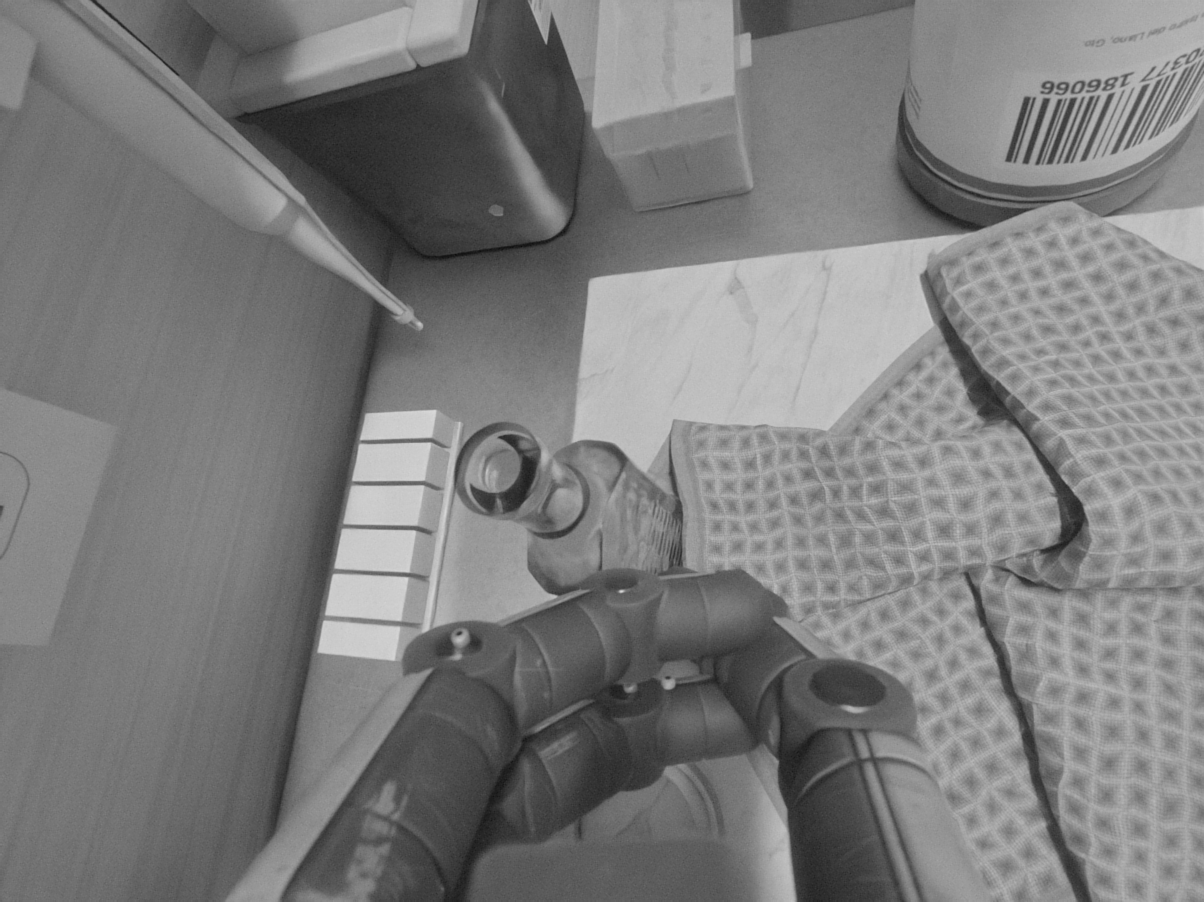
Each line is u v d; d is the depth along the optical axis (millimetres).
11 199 224
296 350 343
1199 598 211
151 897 261
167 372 276
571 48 729
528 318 353
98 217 251
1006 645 220
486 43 258
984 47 216
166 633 272
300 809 71
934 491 221
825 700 101
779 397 289
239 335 310
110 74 187
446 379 358
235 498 305
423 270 390
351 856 63
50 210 235
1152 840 191
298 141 291
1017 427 231
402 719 83
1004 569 230
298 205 257
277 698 324
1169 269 238
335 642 302
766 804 241
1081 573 200
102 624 248
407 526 313
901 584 232
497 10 268
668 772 245
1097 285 244
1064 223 252
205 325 293
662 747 123
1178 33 193
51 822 229
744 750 127
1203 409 227
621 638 113
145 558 264
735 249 324
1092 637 213
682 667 266
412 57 239
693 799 239
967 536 217
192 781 280
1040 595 222
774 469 259
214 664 292
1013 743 219
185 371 283
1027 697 212
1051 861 206
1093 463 204
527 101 298
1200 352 235
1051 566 210
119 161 259
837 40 344
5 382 221
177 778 274
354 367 384
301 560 342
